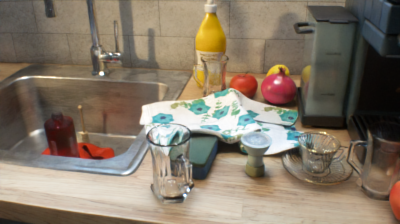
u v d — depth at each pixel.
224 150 0.659
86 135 1.026
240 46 0.996
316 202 0.527
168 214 0.512
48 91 1.048
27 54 1.146
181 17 0.994
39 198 0.550
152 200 0.540
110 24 1.045
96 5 1.029
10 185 0.580
